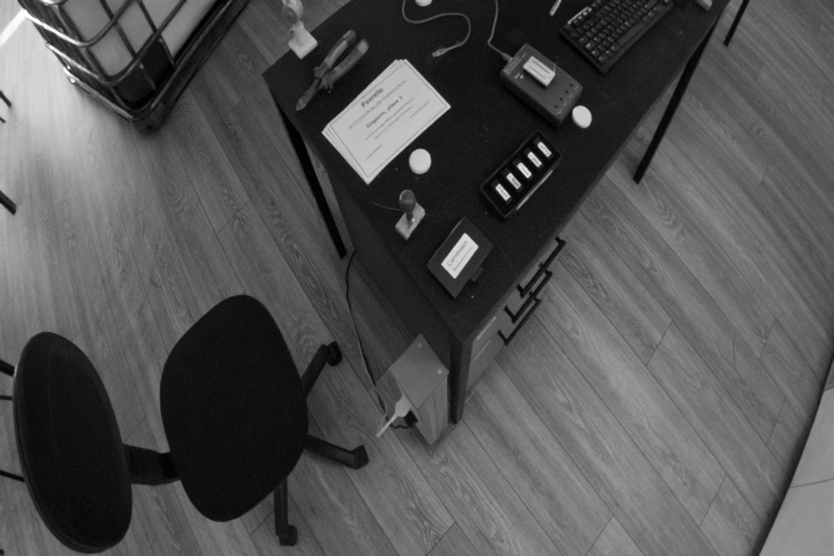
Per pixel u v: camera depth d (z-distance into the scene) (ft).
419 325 3.918
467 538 3.947
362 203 2.447
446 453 4.249
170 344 4.865
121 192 5.790
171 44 5.839
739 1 6.376
